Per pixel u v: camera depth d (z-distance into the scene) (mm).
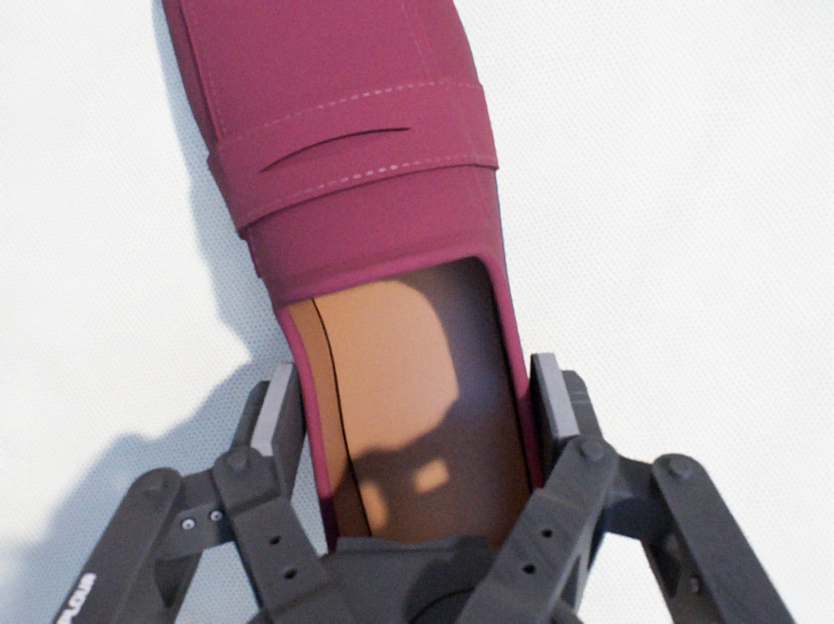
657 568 145
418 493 208
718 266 214
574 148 216
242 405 234
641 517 146
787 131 209
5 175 238
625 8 212
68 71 233
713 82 210
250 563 124
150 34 229
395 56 174
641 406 219
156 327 235
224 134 183
